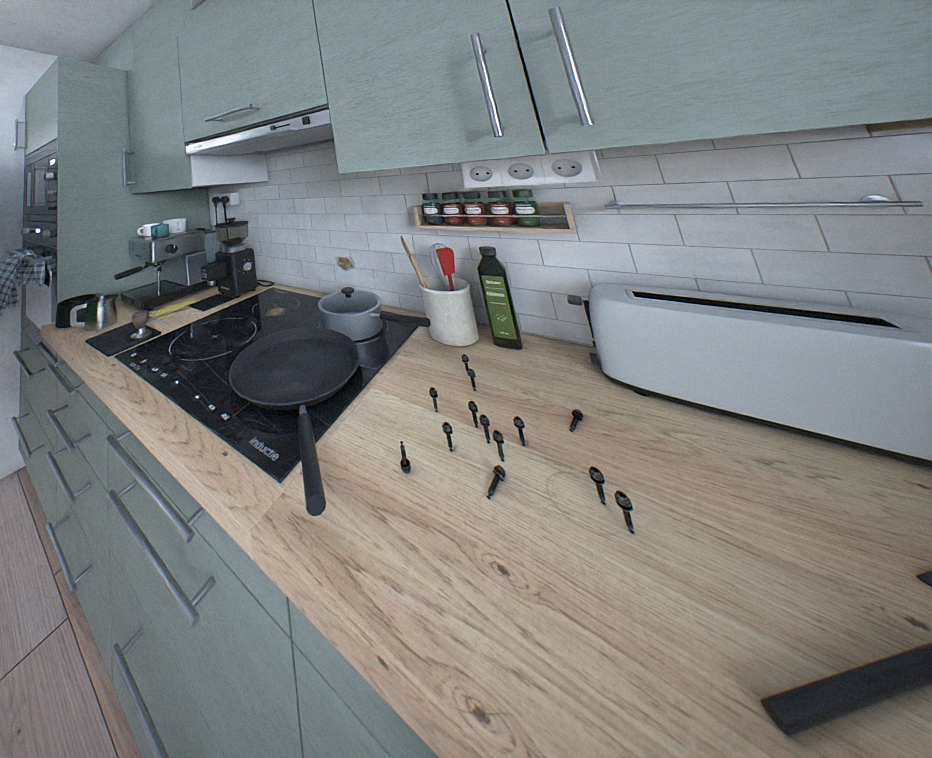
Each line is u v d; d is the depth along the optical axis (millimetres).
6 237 1377
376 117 576
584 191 649
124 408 564
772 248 503
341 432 468
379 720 286
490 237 753
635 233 600
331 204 1053
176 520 439
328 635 277
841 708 203
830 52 286
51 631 778
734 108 319
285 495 381
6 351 1306
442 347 672
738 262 523
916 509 314
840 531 302
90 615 723
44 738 624
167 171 1069
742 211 523
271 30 768
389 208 921
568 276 659
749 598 262
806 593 262
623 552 299
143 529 582
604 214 629
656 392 480
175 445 469
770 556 288
